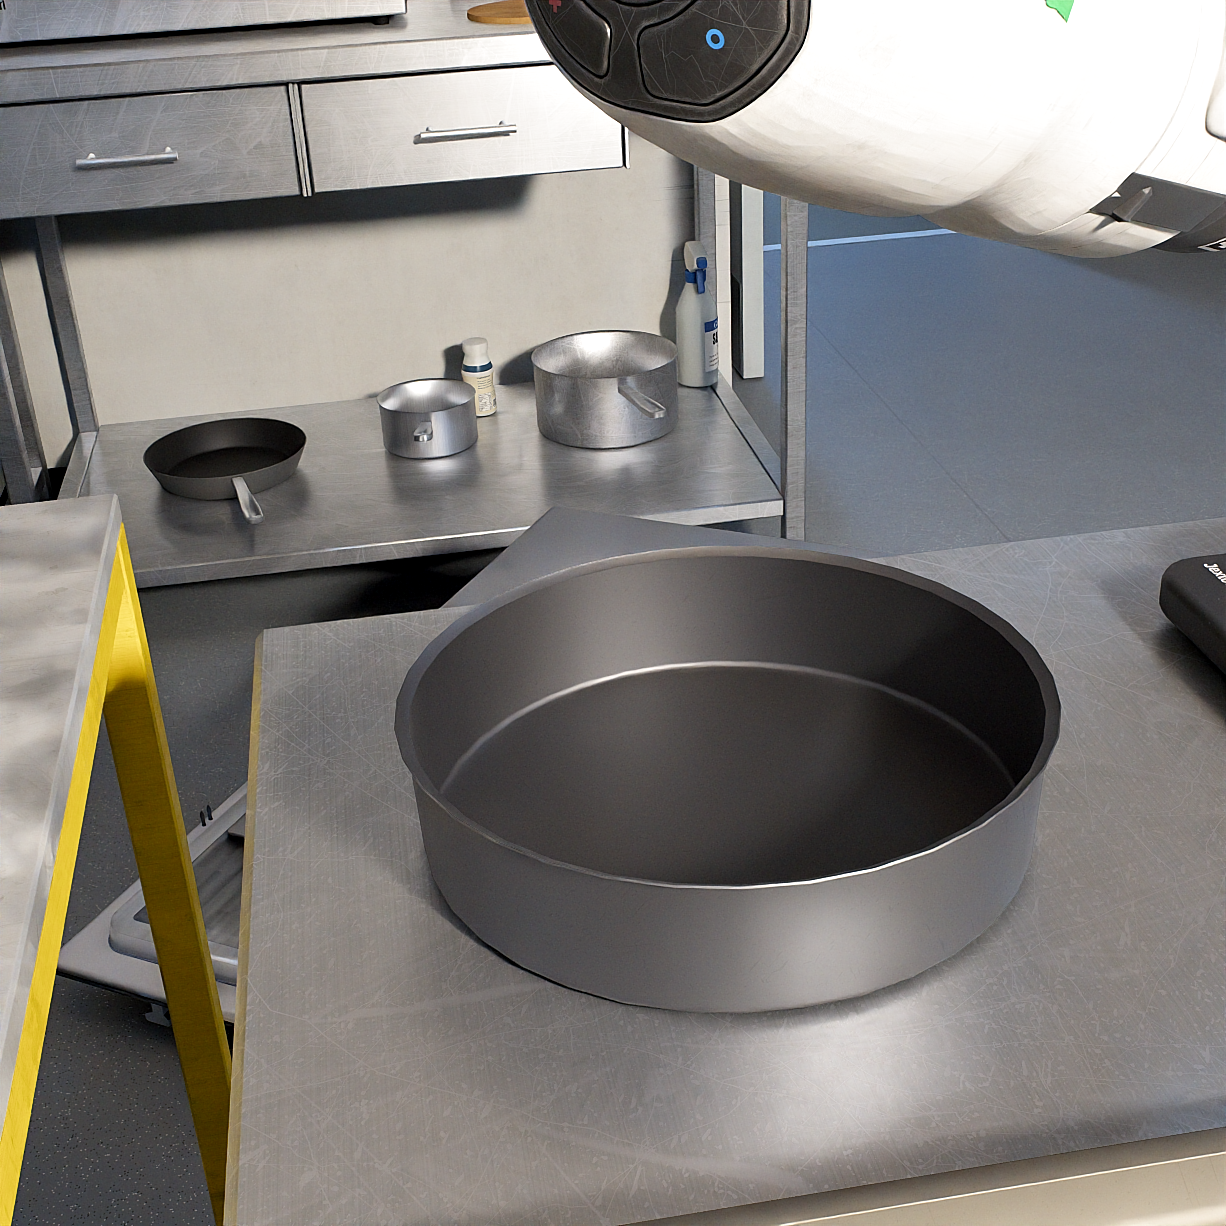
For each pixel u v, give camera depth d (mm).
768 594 622
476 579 1736
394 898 522
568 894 457
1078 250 411
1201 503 2879
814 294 4057
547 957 475
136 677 914
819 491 3003
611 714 611
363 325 2948
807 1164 417
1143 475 2997
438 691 564
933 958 474
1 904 571
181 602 2729
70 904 2016
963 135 324
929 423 3270
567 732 601
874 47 295
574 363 2860
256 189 2165
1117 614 664
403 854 543
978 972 478
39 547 833
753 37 291
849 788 560
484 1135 431
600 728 602
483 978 486
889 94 305
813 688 620
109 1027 1815
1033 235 388
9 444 2265
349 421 2872
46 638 745
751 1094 439
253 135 2134
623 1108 437
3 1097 502
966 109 318
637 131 321
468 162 2193
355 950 500
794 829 541
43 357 2883
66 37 2134
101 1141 1665
